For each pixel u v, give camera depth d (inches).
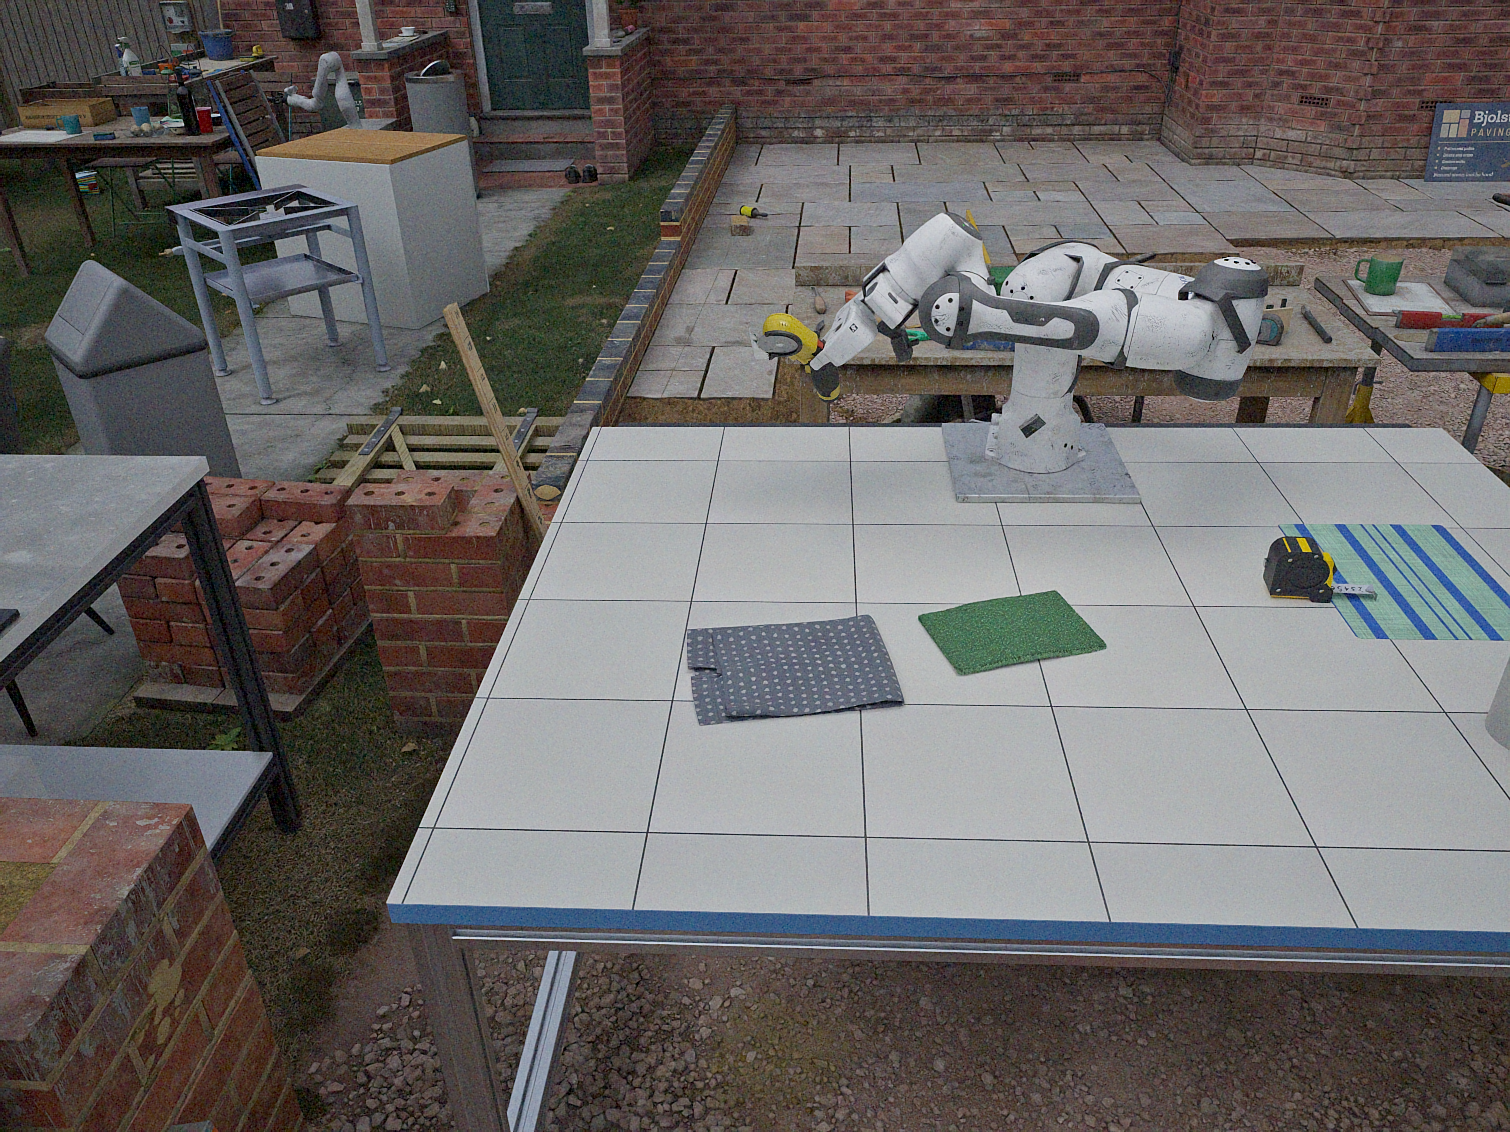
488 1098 57.21
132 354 135.58
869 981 86.23
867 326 70.94
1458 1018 82.37
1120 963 49.73
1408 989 84.66
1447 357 108.96
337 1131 76.79
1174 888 49.43
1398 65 286.09
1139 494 79.84
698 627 67.73
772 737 58.81
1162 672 62.89
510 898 49.76
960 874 50.40
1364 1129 75.29
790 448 89.07
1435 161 293.73
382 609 105.20
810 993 85.60
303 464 167.53
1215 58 304.12
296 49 354.53
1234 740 57.81
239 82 243.80
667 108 355.84
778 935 49.97
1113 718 59.54
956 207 283.23
